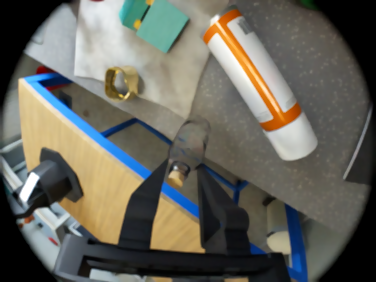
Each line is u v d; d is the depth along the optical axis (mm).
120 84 327
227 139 297
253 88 196
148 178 133
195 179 1545
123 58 302
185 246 418
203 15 227
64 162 453
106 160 383
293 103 194
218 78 260
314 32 188
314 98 222
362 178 226
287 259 1466
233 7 175
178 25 233
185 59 264
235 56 187
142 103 329
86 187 475
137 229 97
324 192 271
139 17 226
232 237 110
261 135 273
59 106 418
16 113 1421
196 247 403
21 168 1783
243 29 177
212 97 275
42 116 416
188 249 419
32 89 406
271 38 211
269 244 1078
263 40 216
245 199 1438
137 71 303
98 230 585
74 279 65
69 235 83
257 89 194
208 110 287
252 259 102
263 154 285
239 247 105
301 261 415
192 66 264
